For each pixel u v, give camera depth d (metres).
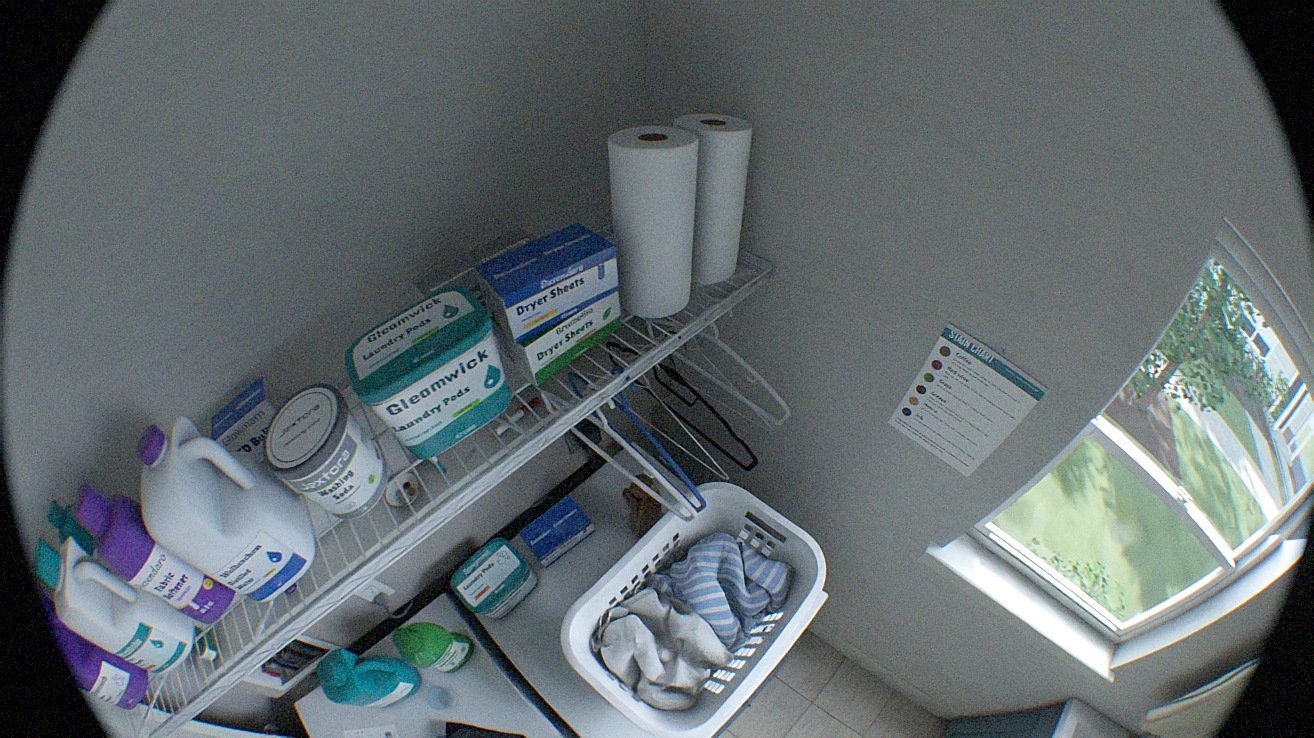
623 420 1.227
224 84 0.223
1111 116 0.229
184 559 0.205
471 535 0.946
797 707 1.401
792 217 0.707
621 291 0.673
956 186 0.463
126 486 0.252
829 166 0.597
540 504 1.099
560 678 0.793
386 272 0.577
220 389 0.403
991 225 0.452
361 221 0.500
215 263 0.333
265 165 0.336
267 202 0.364
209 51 0.175
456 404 0.470
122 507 0.156
